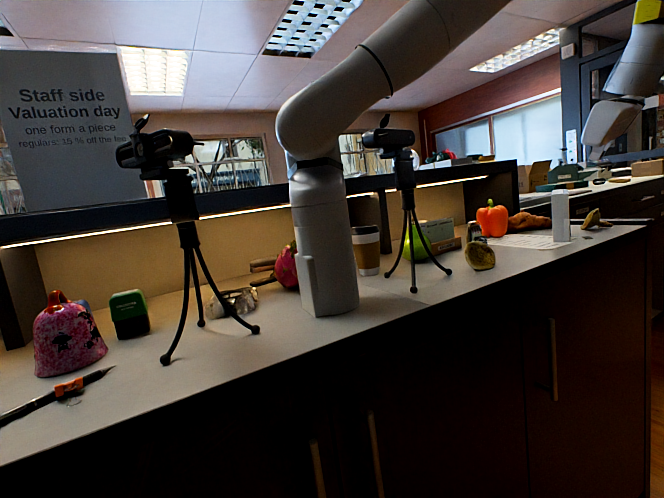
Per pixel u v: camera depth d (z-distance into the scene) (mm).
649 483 946
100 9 2209
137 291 544
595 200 1444
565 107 3709
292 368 386
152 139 394
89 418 321
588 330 723
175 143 377
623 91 623
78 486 300
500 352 581
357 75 444
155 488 330
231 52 3070
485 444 578
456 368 529
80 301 527
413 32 432
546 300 638
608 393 789
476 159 1979
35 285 658
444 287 563
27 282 624
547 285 636
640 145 4416
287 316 530
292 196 500
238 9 2424
